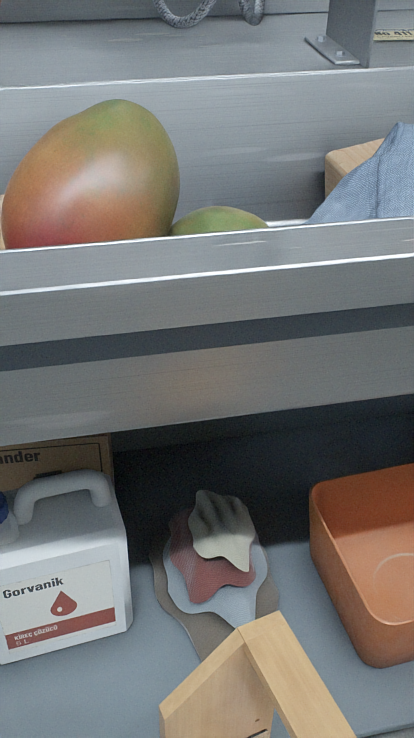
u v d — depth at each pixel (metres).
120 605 0.939
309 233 0.435
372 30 0.686
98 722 0.892
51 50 0.745
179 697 0.555
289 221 0.782
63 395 0.492
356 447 1.280
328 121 0.727
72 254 0.411
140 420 0.522
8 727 0.886
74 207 0.459
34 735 0.879
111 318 0.402
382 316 0.486
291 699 0.503
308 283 0.414
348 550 1.098
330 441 1.291
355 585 0.902
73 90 0.660
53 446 1.006
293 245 0.423
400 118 0.740
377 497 1.089
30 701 0.912
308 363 0.519
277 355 0.508
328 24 0.786
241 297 0.411
